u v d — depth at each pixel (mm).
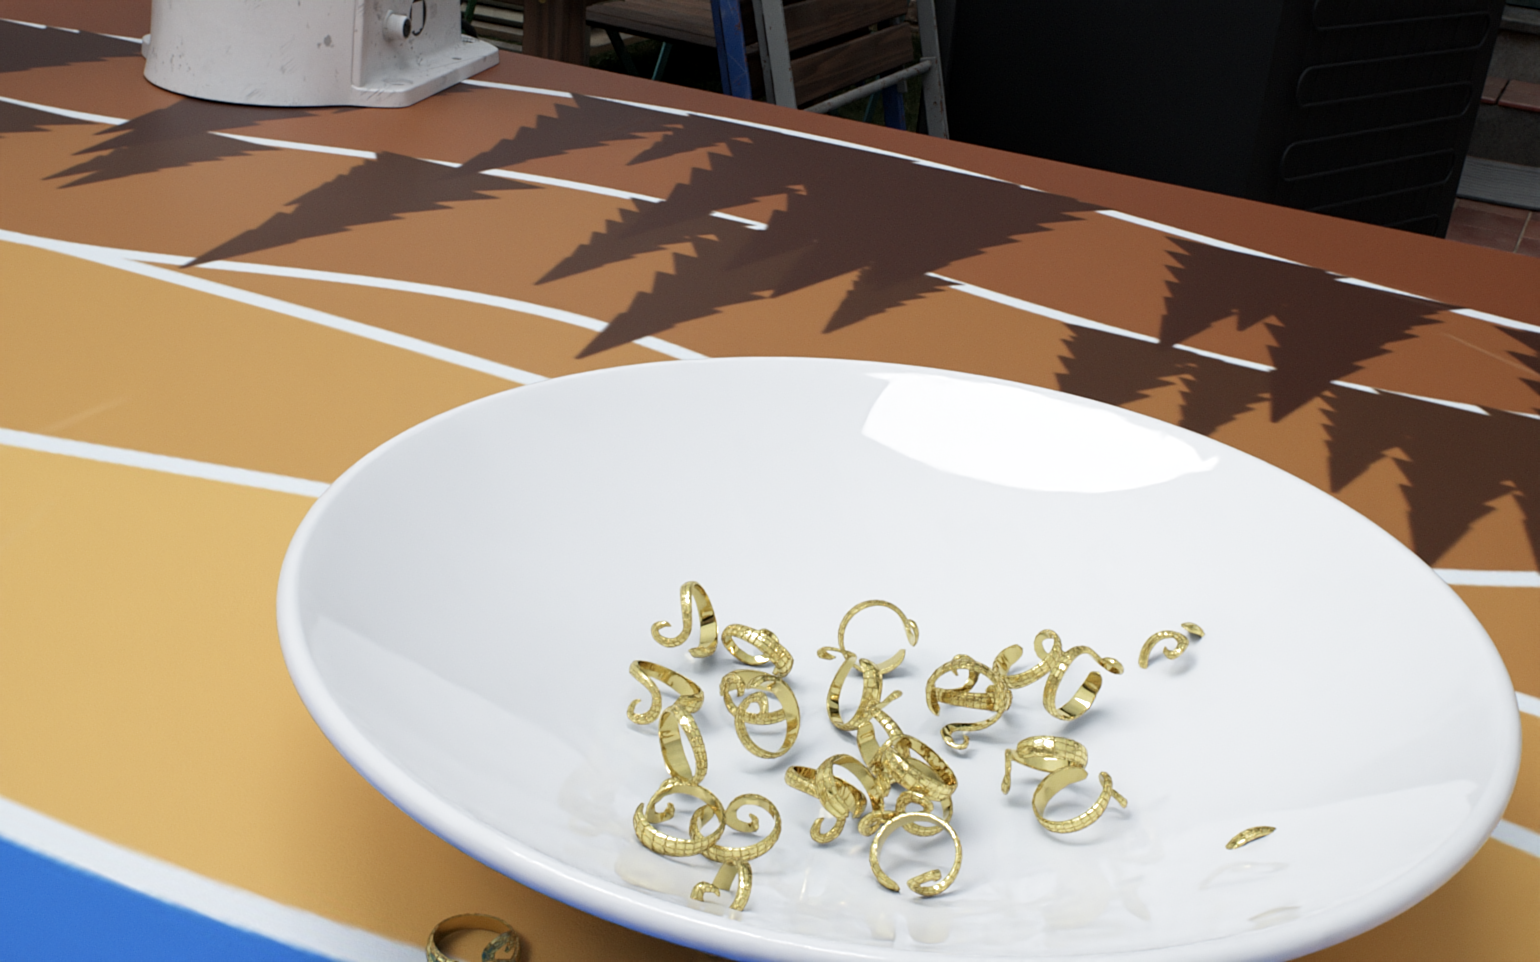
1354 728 421
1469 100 2335
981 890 395
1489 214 3939
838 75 1991
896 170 998
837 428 537
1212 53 2090
